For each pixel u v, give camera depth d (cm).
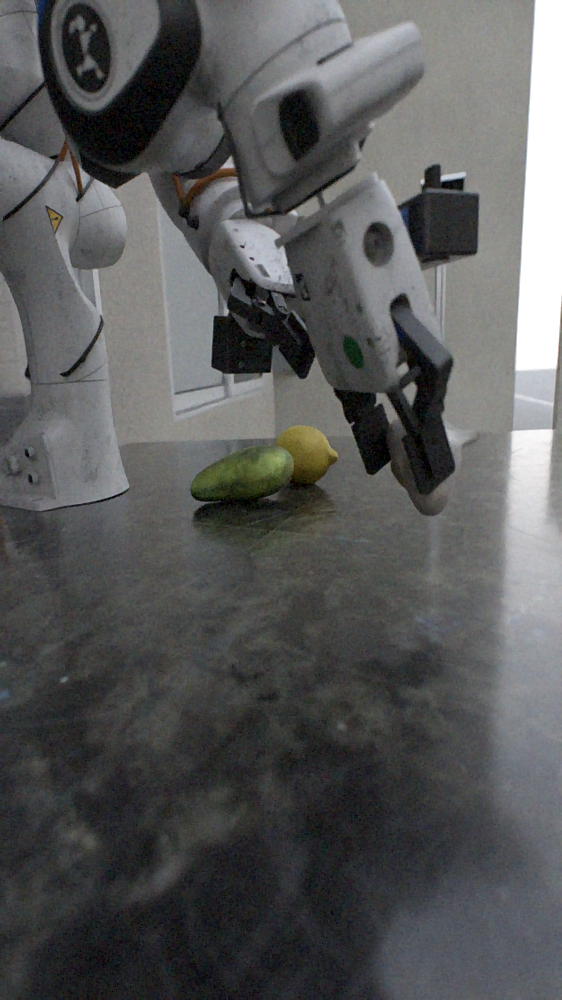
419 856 17.8
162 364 153.7
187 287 190.6
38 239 60.4
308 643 31.6
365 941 15.3
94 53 25.8
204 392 208.1
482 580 38.8
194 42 25.4
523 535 47.5
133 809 20.4
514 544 45.5
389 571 41.4
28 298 63.4
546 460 78.1
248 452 63.0
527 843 18.0
